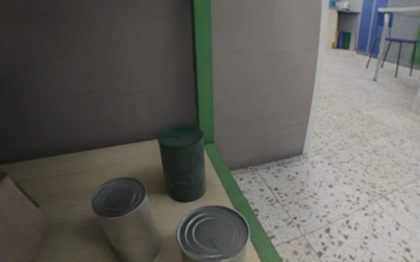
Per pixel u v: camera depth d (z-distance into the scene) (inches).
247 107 26.71
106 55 19.49
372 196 24.16
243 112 26.87
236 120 27.11
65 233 12.40
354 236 19.47
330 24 157.79
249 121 27.71
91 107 21.30
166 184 15.65
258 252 12.46
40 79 18.21
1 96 17.48
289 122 29.67
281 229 21.53
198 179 15.01
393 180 26.27
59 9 16.03
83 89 20.21
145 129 24.27
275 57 24.67
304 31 24.06
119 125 23.15
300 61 25.81
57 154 22.26
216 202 15.47
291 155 32.73
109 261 11.00
